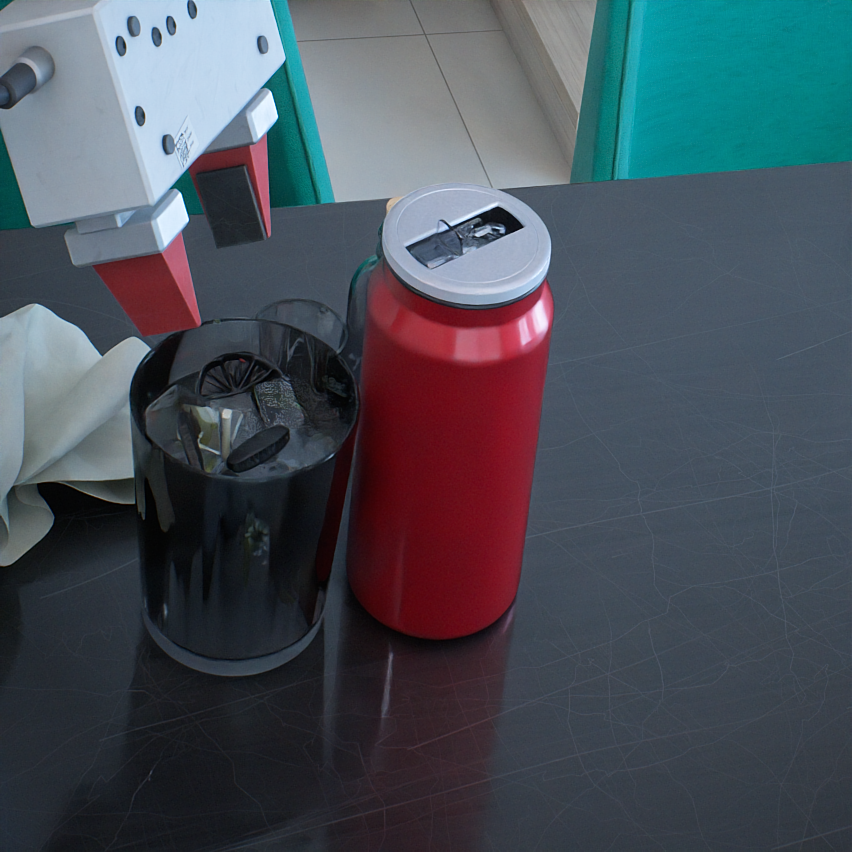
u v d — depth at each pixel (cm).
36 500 91.4
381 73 263.7
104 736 83.9
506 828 83.3
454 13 275.9
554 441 99.6
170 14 78.9
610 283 108.8
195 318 80.4
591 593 92.9
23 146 76.4
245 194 86.1
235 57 83.2
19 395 88.5
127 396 92.7
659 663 90.5
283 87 129.8
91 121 75.5
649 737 87.6
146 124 76.3
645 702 88.9
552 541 94.9
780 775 87.1
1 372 88.5
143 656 87.0
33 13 75.6
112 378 92.1
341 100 258.3
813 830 85.3
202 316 102.6
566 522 95.9
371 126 255.3
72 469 91.7
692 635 92.0
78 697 85.1
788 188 117.0
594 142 137.2
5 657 86.1
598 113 137.3
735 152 152.0
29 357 93.9
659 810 84.9
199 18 80.9
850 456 101.7
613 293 108.2
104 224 77.0
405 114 258.1
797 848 84.6
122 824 81.1
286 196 131.5
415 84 263.0
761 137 152.3
